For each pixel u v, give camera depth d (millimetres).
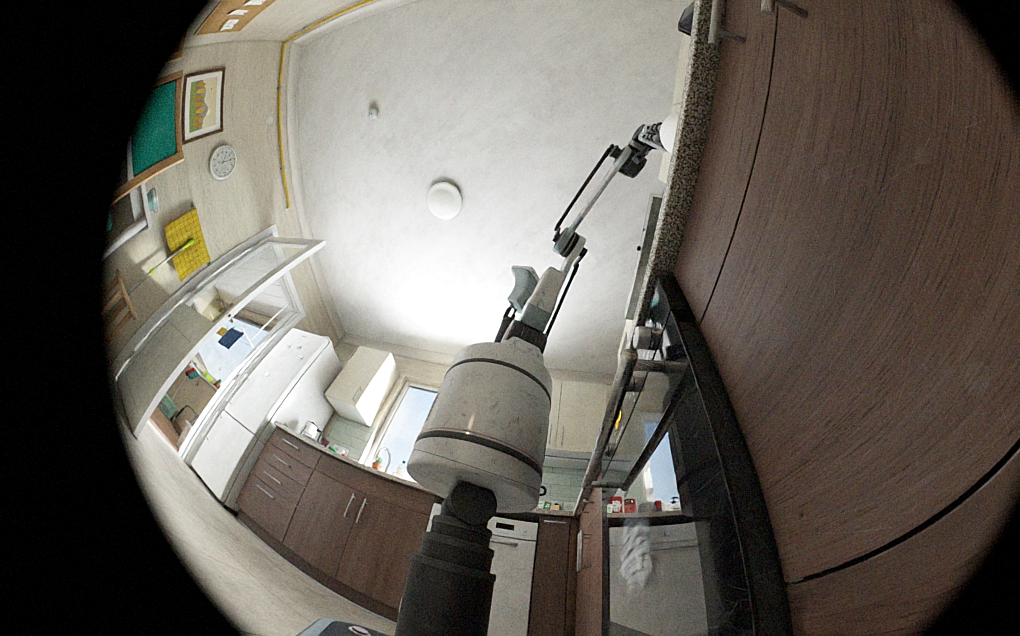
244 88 717
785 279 193
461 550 342
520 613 793
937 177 57
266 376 1417
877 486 74
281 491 868
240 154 985
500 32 1313
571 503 1837
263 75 838
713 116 324
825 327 146
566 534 1214
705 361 322
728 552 144
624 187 1933
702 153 371
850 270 127
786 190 191
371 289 2454
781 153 192
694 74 306
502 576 955
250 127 979
